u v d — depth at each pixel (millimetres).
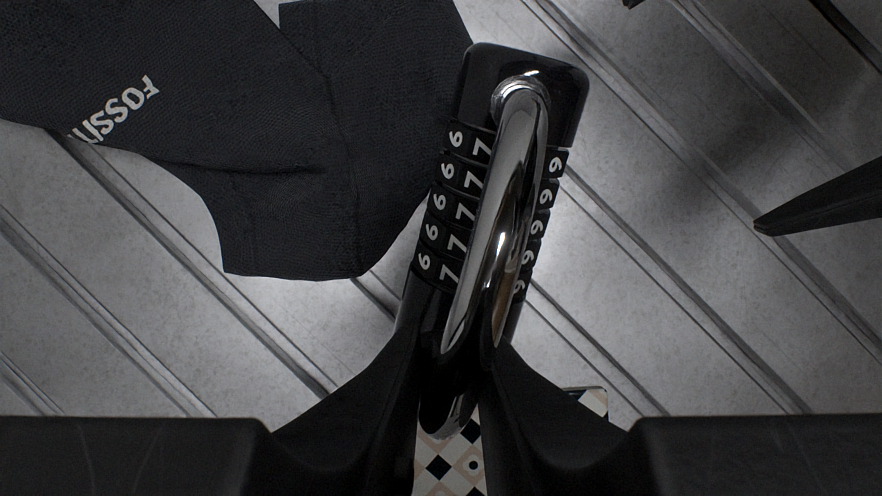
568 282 327
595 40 325
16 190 320
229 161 301
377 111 320
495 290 101
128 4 302
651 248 328
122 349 323
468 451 318
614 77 335
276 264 313
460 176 151
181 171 320
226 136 299
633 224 327
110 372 322
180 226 322
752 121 328
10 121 304
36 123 300
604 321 327
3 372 325
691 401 329
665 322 328
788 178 329
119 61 306
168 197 322
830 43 328
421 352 154
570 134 151
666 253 328
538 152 108
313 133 297
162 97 306
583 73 148
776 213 155
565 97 145
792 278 329
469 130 148
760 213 329
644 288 328
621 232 339
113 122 302
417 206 323
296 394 324
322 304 324
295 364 333
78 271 321
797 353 330
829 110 329
